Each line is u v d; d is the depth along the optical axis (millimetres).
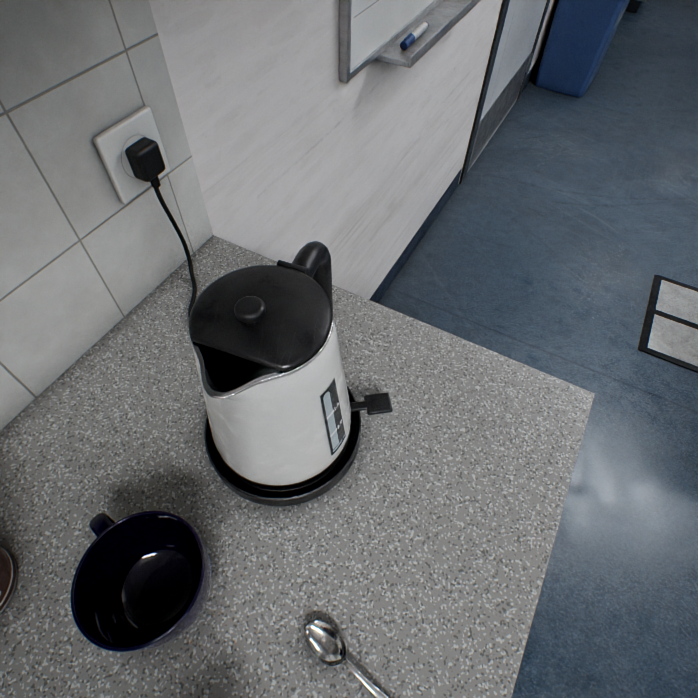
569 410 587
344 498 517
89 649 432
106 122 517
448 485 528
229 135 717
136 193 581
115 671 422
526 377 615
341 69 913
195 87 621
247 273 409
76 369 609
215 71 641
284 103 808
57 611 449
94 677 419
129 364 615
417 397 594
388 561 480
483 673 427
